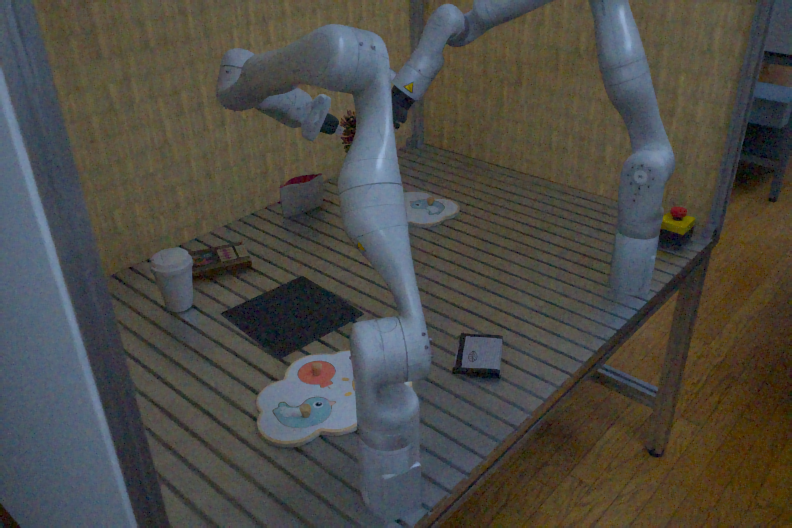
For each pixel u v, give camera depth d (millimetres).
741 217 3627
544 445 2302
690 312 1964
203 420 1302
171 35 1661
